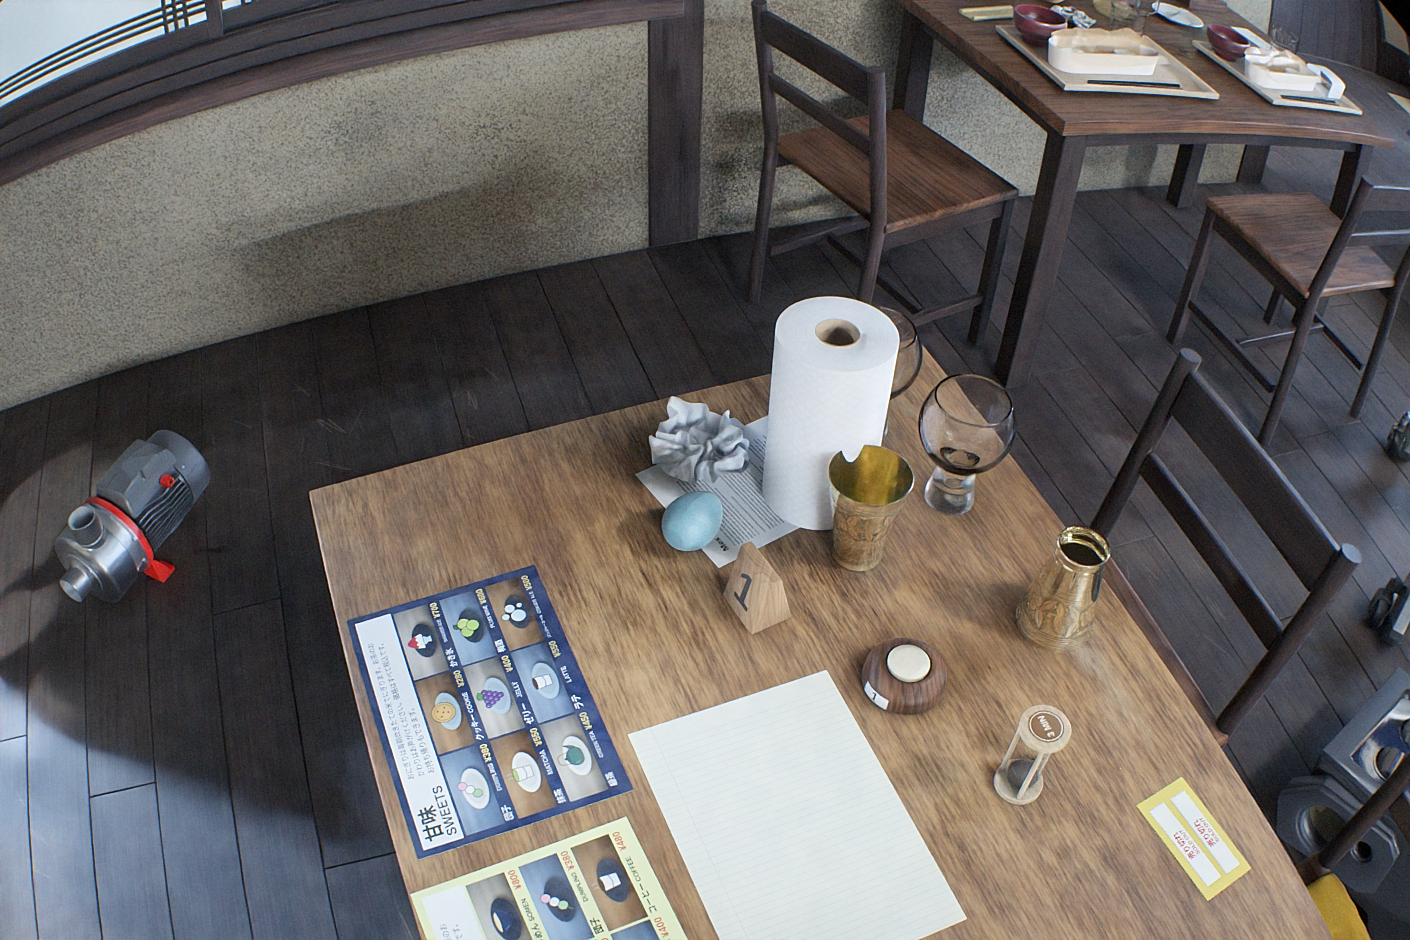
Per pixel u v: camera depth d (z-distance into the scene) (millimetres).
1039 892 1001
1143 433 1484
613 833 1040
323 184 2309
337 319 2560
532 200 2527
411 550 1254
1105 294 2670
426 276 2590
